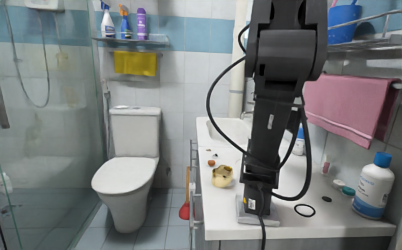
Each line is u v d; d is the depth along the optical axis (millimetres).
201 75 1690
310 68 225
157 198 1810
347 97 516
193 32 1593
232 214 456
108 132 1700
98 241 1355
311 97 666
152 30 1569
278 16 267
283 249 445
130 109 1580
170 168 1906
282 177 620
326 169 634
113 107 1629
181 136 1828
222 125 1276
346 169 595
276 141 348
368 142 451
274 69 236
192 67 1667
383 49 489
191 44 1617
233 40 1558
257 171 435
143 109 1600
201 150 786
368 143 451
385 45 461
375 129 439
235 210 469
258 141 360
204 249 579
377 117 432
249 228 420
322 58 219
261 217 413
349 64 593
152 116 1570
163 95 1715
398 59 454
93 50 1562
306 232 431
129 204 1263
